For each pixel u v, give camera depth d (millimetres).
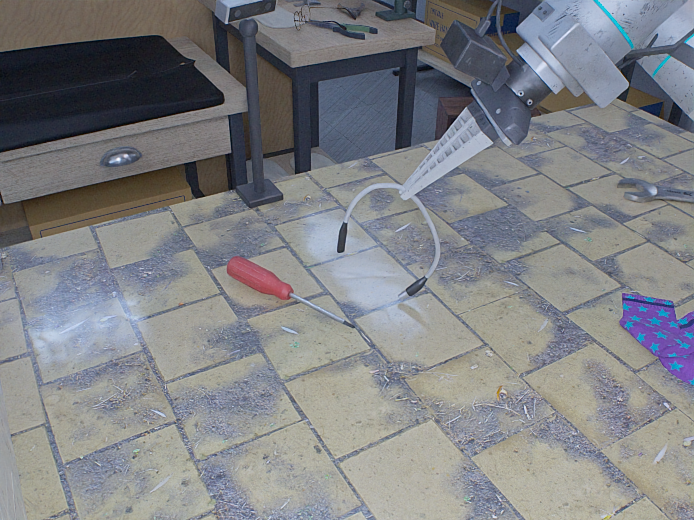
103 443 680
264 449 679
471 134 727
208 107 1646
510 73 695
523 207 1078
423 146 1254
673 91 717
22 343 800
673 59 694
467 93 3780
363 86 3841
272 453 675
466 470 661
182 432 695
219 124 1723
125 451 673
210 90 1694
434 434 698
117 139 1610
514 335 826
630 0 622
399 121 1904
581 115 1389
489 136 711
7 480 565
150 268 929
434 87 3846
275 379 759
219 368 772
